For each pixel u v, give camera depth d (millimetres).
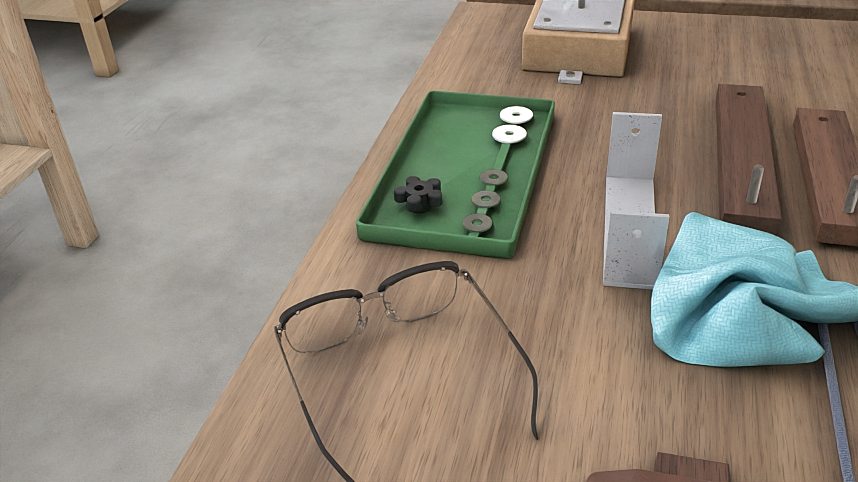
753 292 521
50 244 2211
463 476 494
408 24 3299
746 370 553
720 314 542
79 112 2809
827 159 715
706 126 811
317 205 2307
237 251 2153
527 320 600
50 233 2251
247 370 572
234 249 2160
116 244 2199
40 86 1953
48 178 2071
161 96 2881
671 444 507
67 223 2150
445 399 543
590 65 901
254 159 2518
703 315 562
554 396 541
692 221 619
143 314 1970
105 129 2707
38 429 1701
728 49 946
